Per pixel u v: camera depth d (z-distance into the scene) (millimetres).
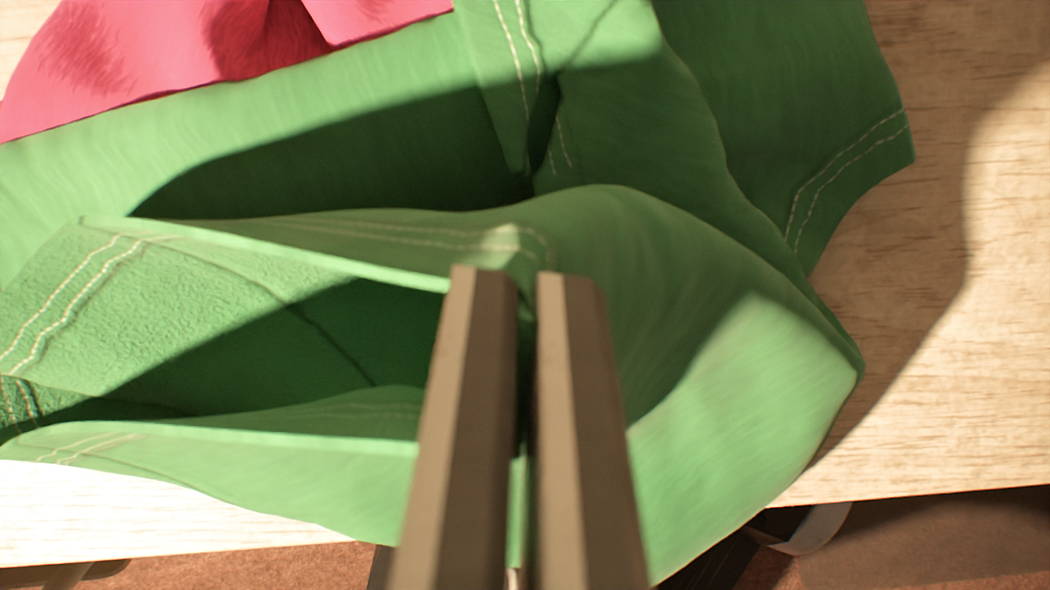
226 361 233
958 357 279
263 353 232
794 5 216
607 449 70
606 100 196
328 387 234
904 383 282
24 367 230
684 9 209
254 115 198
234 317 227
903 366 279
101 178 215
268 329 230
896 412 285
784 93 218
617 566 58
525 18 192
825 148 234
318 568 1158
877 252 266
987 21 244
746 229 219
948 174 259
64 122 220
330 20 212
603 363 83
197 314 225
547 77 197
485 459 67
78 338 224
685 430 245
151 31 220
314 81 198
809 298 243
